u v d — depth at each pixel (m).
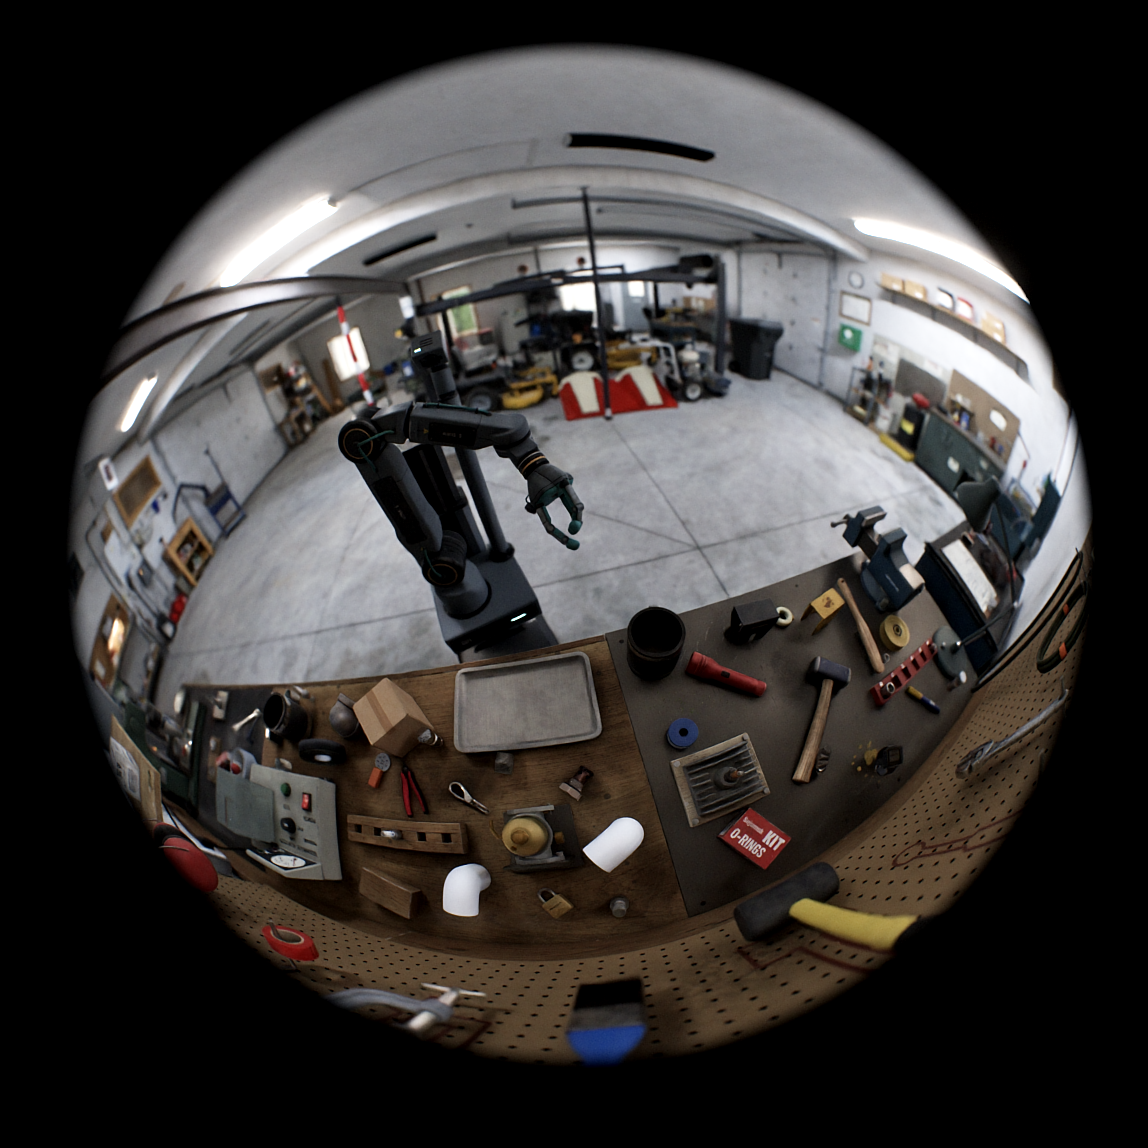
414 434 0.549
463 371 3.613
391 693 0.510
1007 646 0.302
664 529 2.192
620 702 0.573
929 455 2.265
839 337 3.308
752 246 4.021
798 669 0.552
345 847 0.342
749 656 0.596
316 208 0.687
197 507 2.881
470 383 3.873
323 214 0.810
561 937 0.255
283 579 2.328
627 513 2.350
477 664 0.659
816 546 1.913
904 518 1.978
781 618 0.643
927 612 0.540
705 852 0.349
